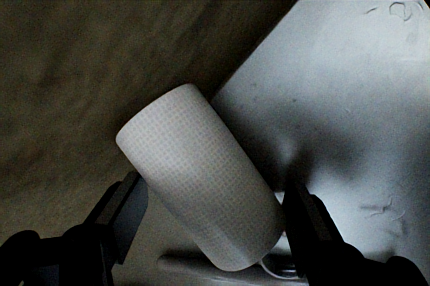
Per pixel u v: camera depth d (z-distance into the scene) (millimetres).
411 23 73
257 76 102
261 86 103
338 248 68
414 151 90
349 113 95
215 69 169
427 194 94
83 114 74
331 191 111
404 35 76
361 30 81
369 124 93
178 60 102
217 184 85
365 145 97
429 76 78
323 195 113
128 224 90
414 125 87
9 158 57
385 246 111
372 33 80
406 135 89
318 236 74
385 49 81
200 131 85
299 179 114
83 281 50
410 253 107
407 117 87
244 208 87
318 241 73
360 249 117
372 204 106
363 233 113
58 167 87
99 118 85
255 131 112
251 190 90
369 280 63
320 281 58
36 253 63
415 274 58
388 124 91
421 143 88
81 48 50
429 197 94
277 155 113
